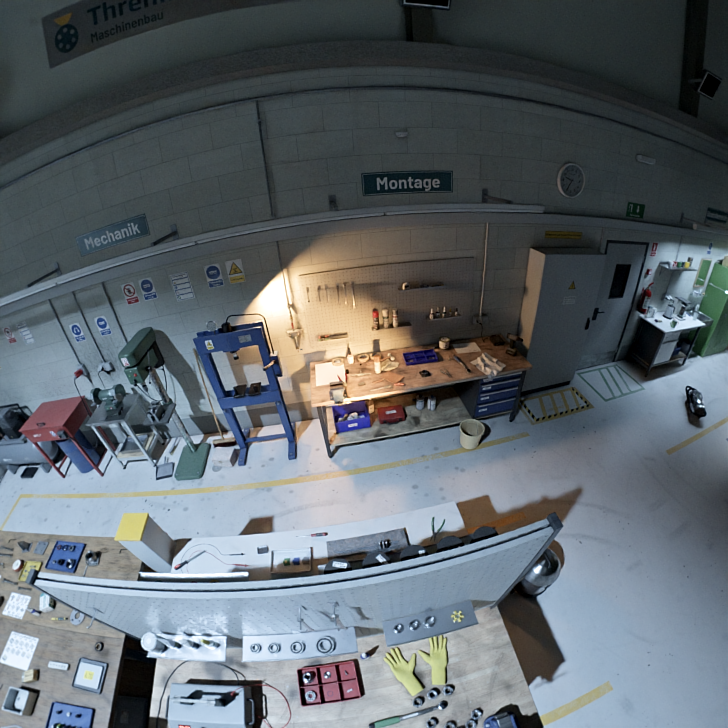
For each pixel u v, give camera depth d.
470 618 1.092
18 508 2.658
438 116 2.433
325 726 0.970
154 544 1.596
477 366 3.371
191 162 2.276
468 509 2.897
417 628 1.071
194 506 3.013
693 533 2.125
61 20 1.198
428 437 3.748
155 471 3.401
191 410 3.712
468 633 1.333
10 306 2.363
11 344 2.633
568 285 3.339
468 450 3.526
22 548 1.500
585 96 2.377
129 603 0.758
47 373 2.971
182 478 3.281
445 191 2.852
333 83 2.145
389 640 1.047
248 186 2.519
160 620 0.878
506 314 3.771
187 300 2.971
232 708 0.944
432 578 0.870
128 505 2.950
